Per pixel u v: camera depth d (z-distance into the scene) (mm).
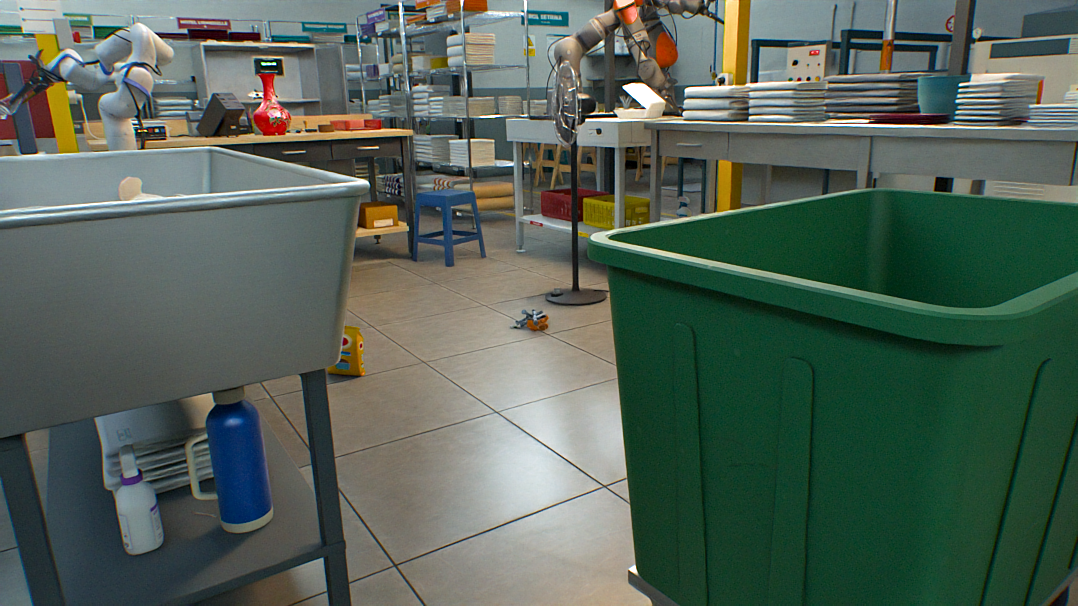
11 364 966
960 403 759
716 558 1099
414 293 3997
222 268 1071
